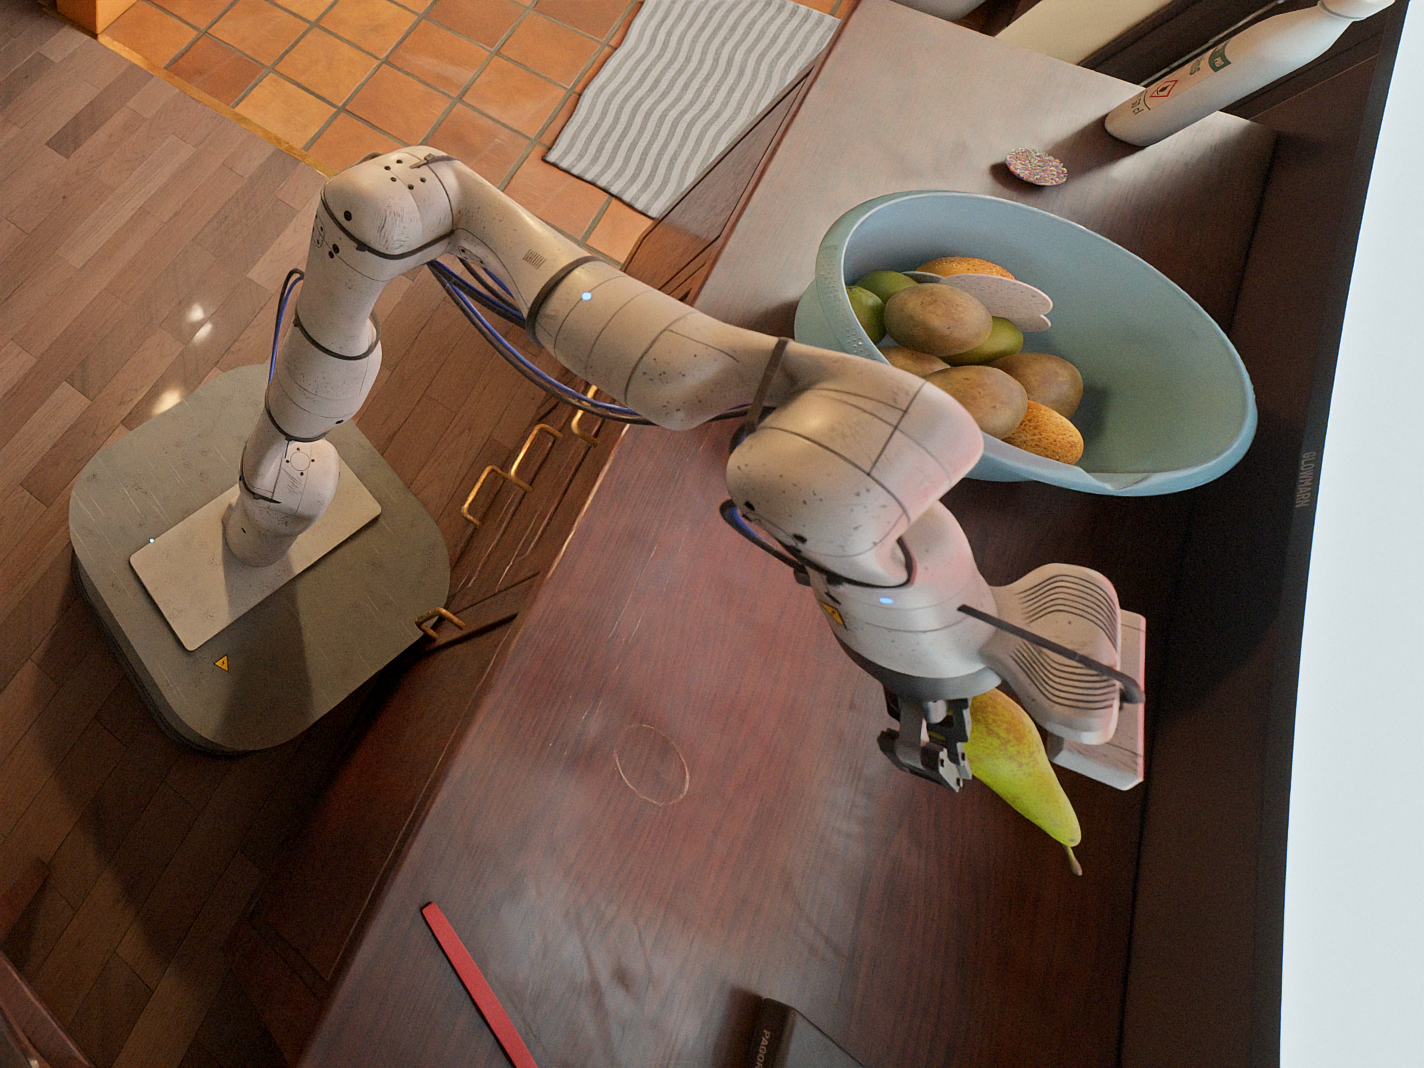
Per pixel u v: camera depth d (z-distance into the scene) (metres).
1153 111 1.078
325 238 0.682
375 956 0.685
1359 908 0.566
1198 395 0.820
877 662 0.523
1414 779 0.582
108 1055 1.182
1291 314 0.937
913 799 0.747
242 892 1.272
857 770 0.756
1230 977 0.654
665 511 0.868
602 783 0.747
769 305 0.991
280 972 0.876
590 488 0.886
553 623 0.812
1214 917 0.679
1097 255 0.883
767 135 1.284
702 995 0.679
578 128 2.020
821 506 0.419
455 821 0.731
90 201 1.915
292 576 1.207
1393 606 0.644
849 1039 0.671
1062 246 0.897
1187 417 0.815
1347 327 0.800
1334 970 0.559
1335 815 0.599
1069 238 0.892
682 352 0.486
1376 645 0.637
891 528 0.417
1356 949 0.557
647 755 0.758
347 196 0.643
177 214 1.899
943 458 0.417
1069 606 0.483
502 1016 0.664
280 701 1.135
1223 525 0.847
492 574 1.100
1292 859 0.603
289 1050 0.732
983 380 0.811
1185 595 0.834
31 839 1.304
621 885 0.711
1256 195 1.071
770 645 0.805
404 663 1.268
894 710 0.571
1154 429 0.829
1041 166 1.078
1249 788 0.708
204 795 1.334
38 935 1.245
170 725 1.328
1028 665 0.476
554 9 2.239
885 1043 0.671
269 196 1.925
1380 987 0.541
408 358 1.722
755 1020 0.673
